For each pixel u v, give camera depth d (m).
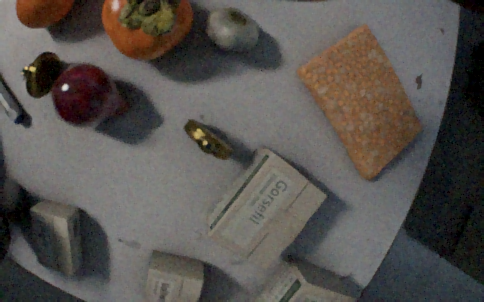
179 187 0.268
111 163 0.253
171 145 0.260
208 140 0.208
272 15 0.252
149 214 0.267
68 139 0.241
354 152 0.273
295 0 0.061
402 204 0.316
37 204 0.226
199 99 0.257
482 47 1.098
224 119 0.263
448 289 1.491
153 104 0.250
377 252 0.323
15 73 0.215
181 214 0.273
